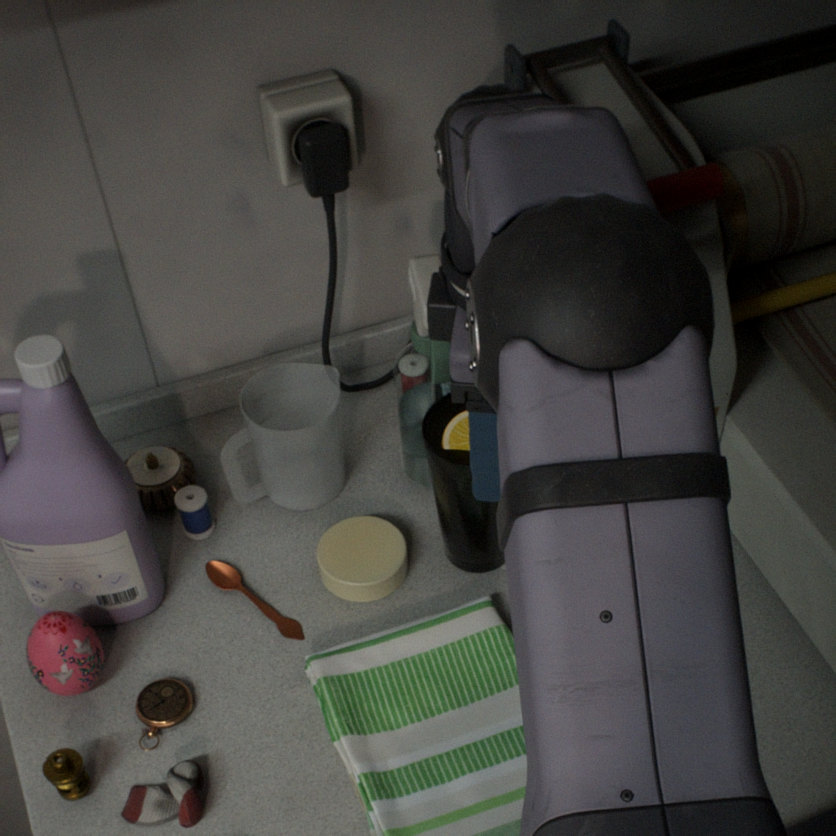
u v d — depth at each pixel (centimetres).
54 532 91.0
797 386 101.9
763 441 98.2
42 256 97.9
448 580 103.6
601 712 38.9
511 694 95.5
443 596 102.6
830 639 96.2
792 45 100.9
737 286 106.6
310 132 92.4
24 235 95.9
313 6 90.9
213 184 99.0
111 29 86.4
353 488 109.9
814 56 102.7
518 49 100.5
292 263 108.0
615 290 40.0
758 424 99.3
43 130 90.1
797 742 93.8
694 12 104.4
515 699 95.1
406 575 104.0
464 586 103.2
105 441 89.2
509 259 41.4
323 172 94.3
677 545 39.8
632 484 39.8
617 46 93.2
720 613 39.5
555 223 41.2
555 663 39.2
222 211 101.2
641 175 46.3
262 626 101.1
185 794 88.6
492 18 97.4
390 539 103.1
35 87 87.4
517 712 94.5
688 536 39.8
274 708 96.4
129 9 85.9
